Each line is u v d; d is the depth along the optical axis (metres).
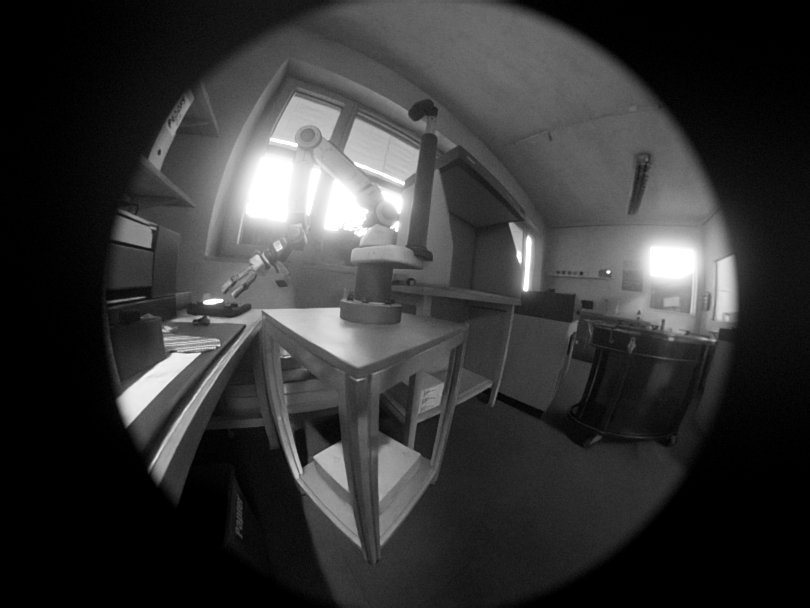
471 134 1.555
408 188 1.022
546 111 0.992
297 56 0.434
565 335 1.037
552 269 3.451
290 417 0.857
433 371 1.597
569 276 3.029
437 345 0.368
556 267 3.376
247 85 0.361
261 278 0.725
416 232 0.429
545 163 1.734
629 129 0.686
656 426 0.483
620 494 0.336
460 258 1.495
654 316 1.769
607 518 0.263
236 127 0.437
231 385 0.581
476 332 1.651
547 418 1.111
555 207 2.712
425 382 0.989
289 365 0.774
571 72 0.514
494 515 0.446
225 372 0.180
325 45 0.487
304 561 0.198
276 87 0.531
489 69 0.749
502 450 0.841
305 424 0.873
